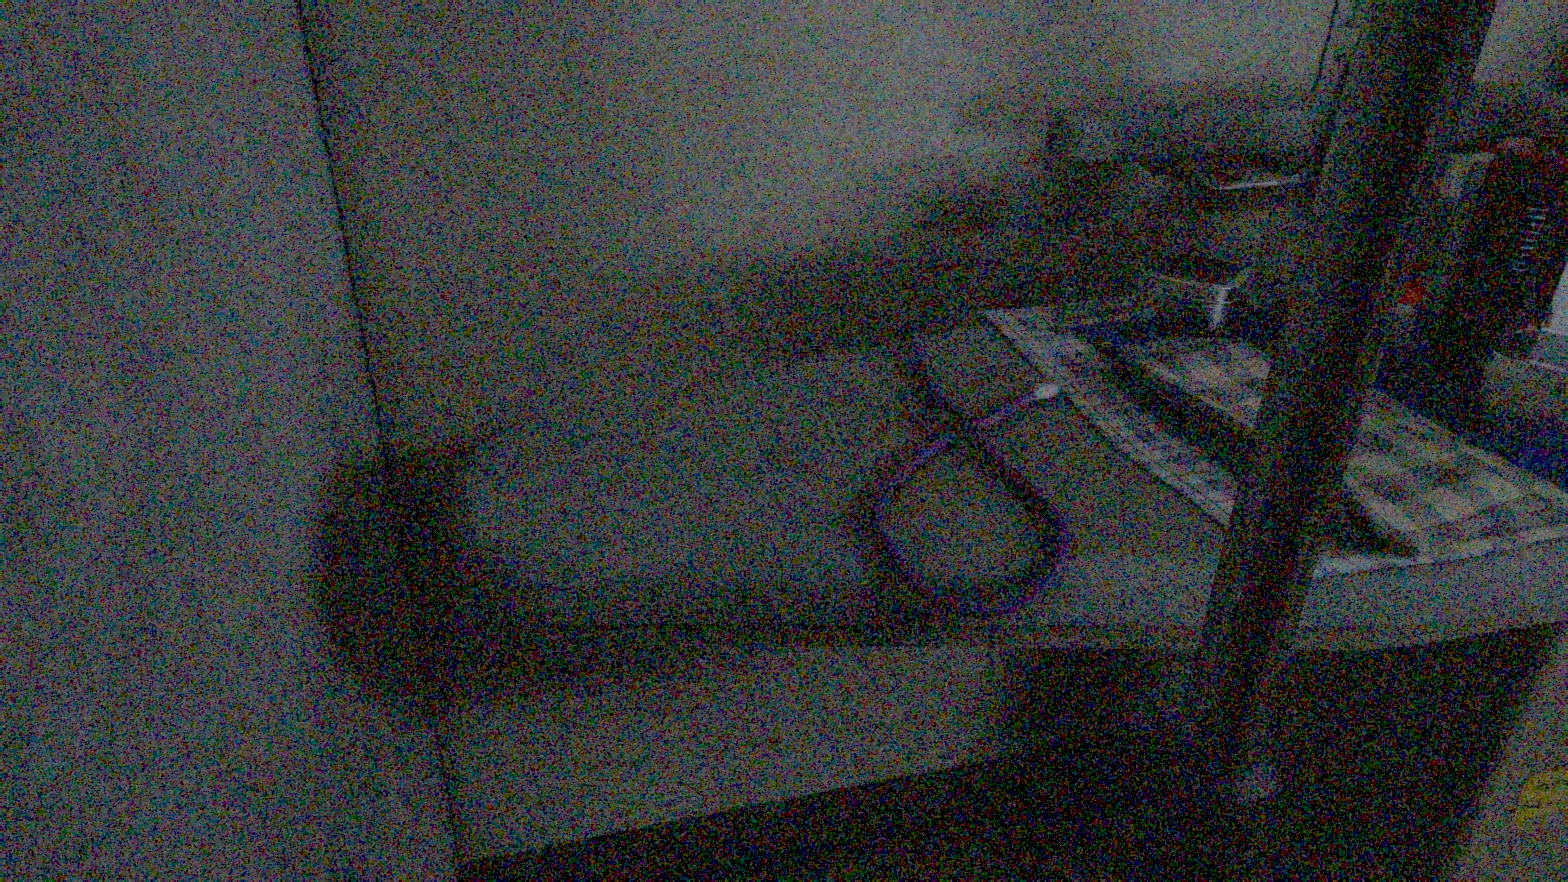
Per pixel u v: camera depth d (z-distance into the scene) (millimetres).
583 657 1289
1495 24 1193
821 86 1037
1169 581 607
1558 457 713
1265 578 275
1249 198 1220
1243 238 1243
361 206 984
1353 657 960
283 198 736
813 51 1020
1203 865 315
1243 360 800
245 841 484
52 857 304
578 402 1130
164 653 407
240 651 507
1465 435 738
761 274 1113
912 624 637
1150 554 612
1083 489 672
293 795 577
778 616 614
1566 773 858
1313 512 264
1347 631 646
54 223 354
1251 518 272
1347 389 248
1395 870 943
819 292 1140
